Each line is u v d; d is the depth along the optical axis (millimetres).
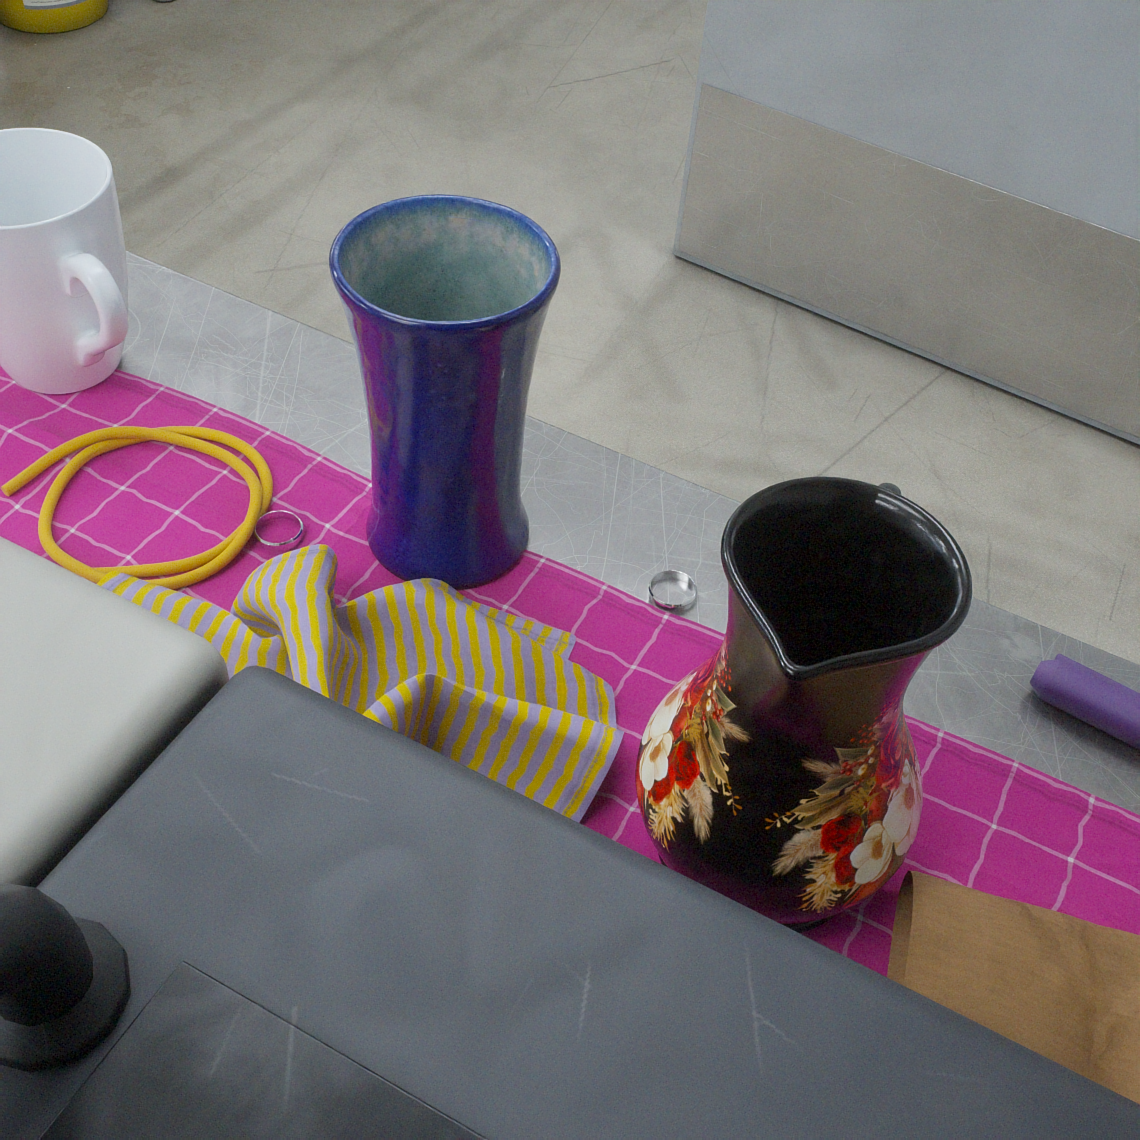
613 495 616
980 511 1933
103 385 642
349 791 251
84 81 2577
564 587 574
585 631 558
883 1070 222
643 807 454
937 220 1995
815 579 427
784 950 235
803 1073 220
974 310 2053
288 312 2141
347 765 255
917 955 447
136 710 260
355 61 2697
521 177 2450
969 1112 218
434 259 527
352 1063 215
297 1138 207
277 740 258
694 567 589
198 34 2729
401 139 2511
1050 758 532
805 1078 220
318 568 526
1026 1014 440
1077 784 524
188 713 268
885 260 2084
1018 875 494
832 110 1981
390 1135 208
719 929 237
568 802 494
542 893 239
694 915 238
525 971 229
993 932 456
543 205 2393
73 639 270
